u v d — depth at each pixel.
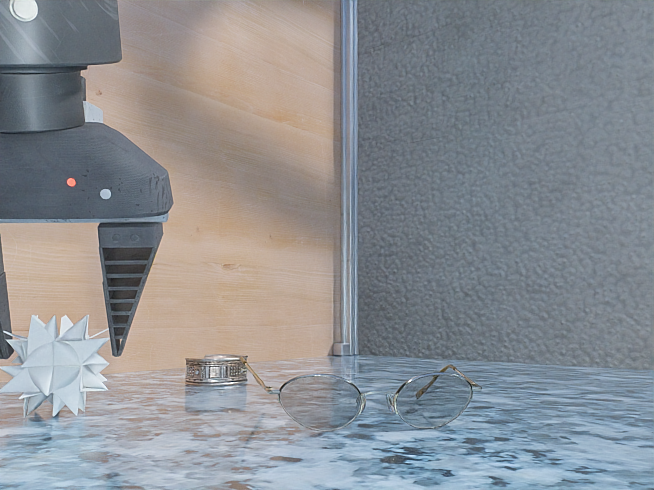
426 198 1.411
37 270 0.594
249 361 0.798
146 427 0.342
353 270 0.955
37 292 0.592
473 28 1.372
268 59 0.861
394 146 1.477
